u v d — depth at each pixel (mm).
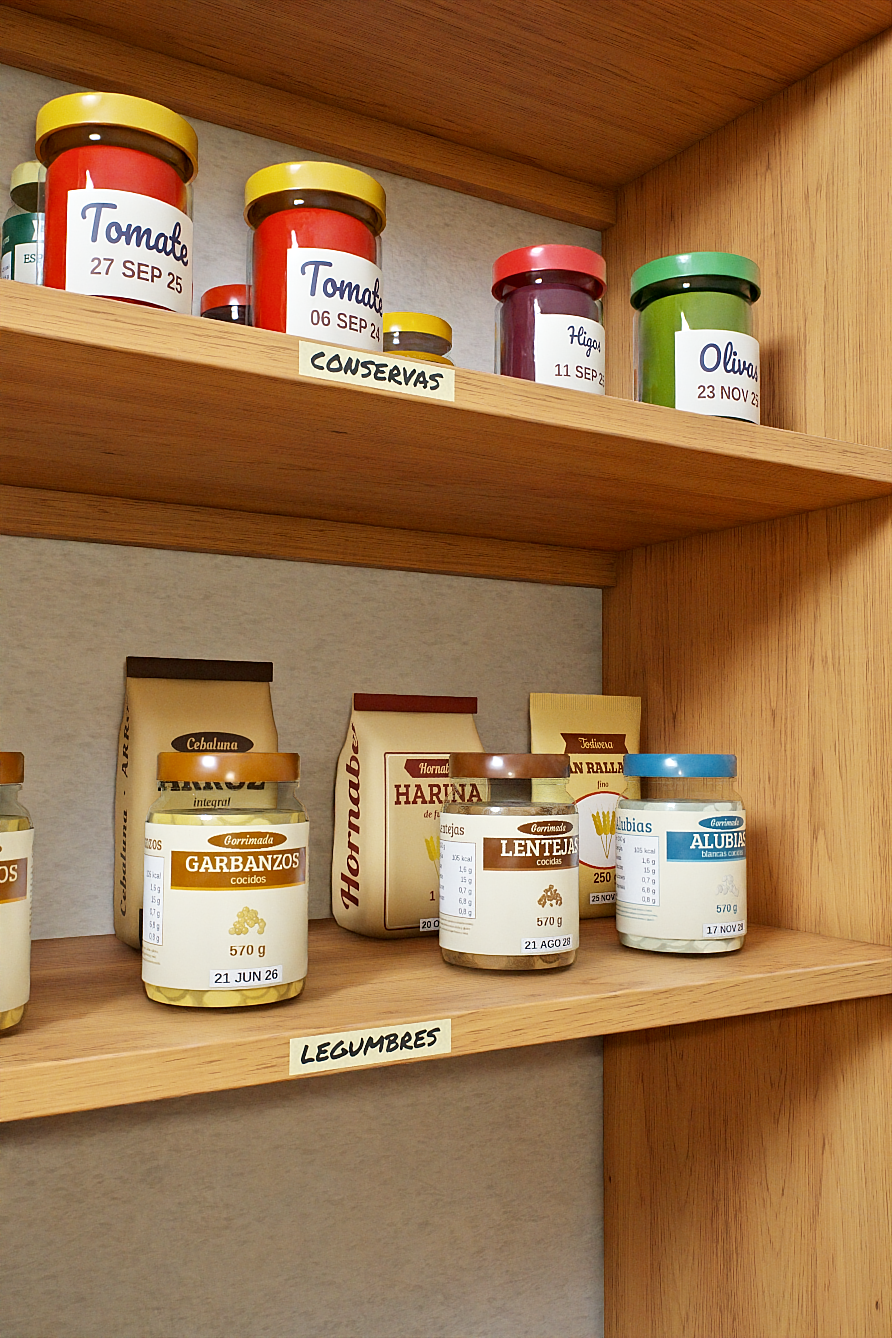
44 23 845
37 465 760
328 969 721
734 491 824
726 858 771
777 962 755
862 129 869
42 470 774
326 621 969
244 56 890
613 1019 658
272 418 648
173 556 908
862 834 845
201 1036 553
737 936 774
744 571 949
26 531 821
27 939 564
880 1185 822
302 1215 934
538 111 964
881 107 856
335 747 968
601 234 1117
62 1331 840
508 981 687
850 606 861
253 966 600
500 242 1075
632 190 1081
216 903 597
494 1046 619
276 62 898
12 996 550
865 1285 830
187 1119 892
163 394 605
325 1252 942
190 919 598
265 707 827
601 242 1117
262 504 877
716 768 777
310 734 957
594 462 743
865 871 842
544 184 1060
